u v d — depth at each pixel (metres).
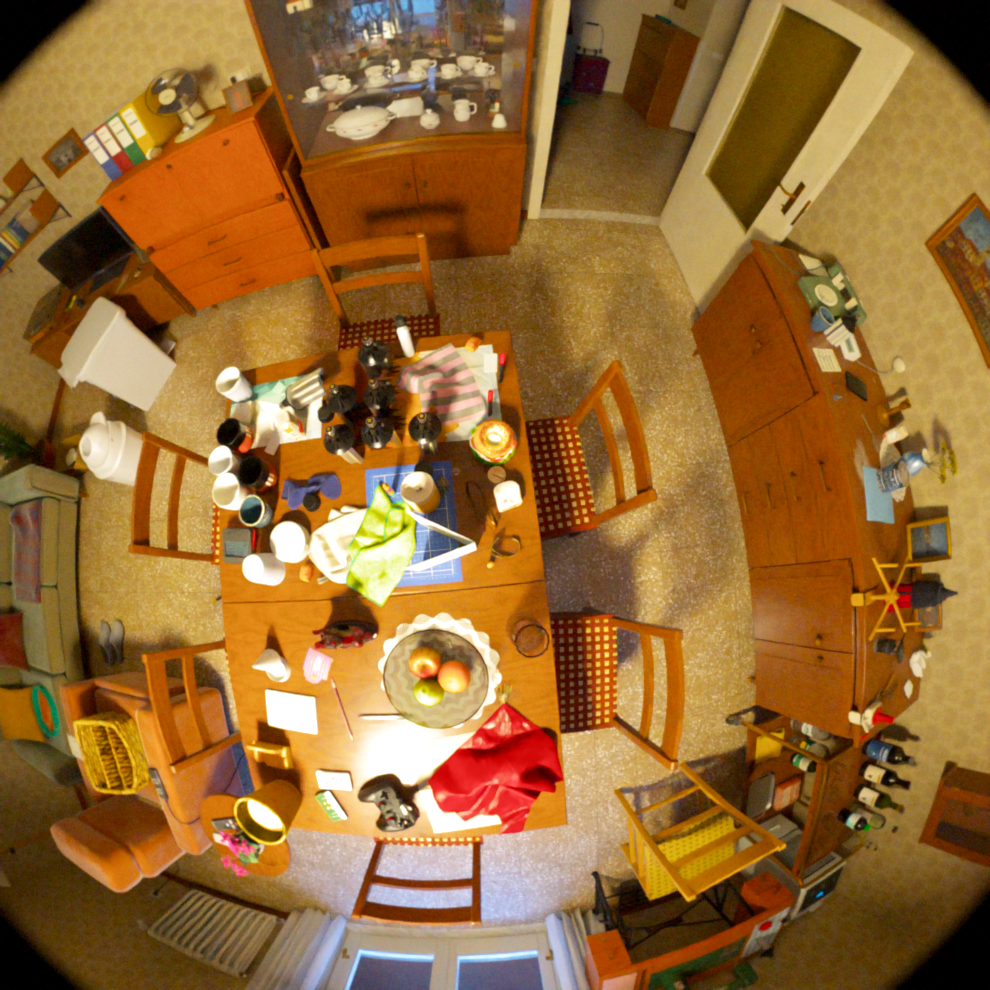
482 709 0.889
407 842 1.064
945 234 0.430
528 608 0.940
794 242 1.269
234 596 0.931
